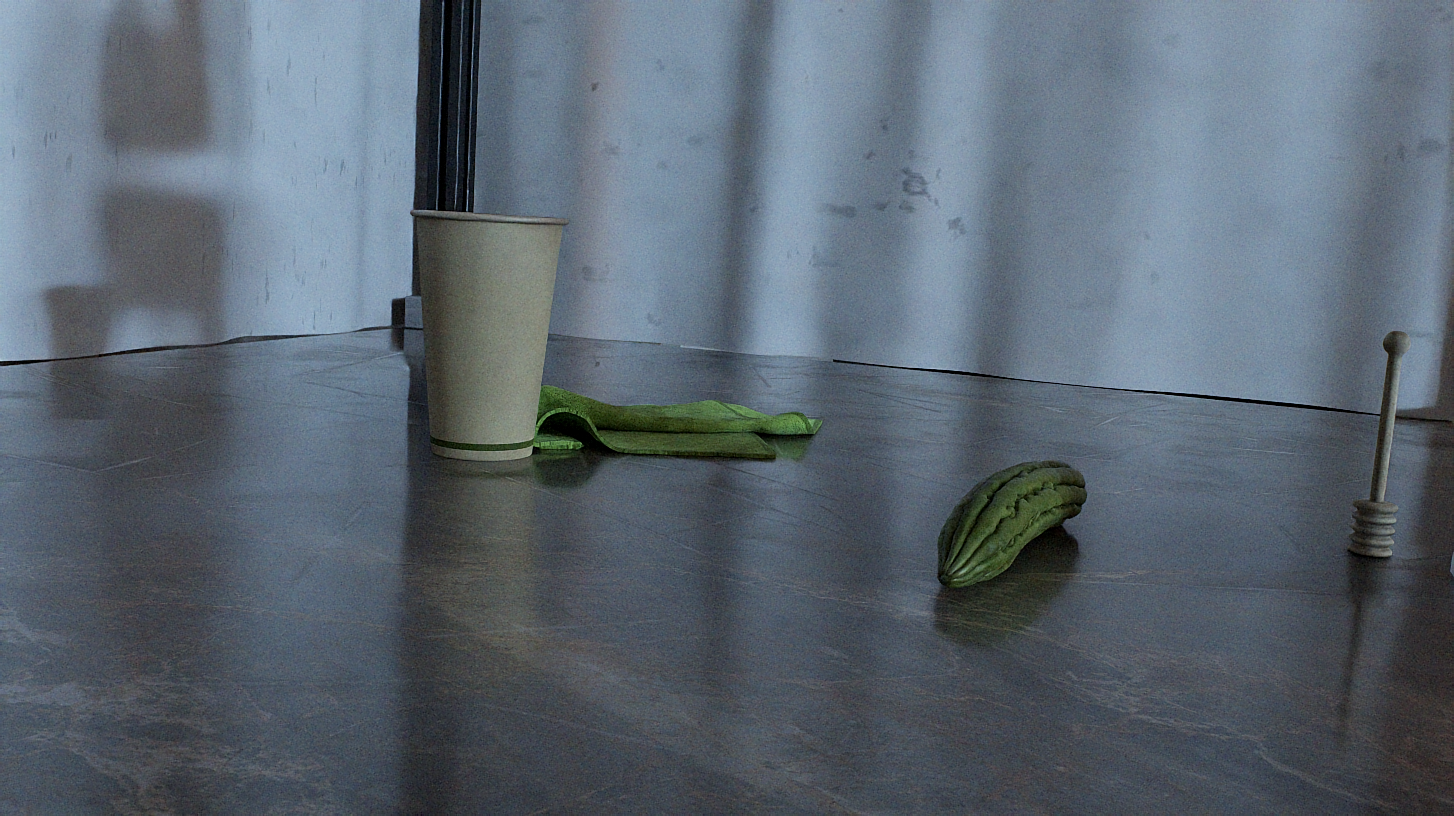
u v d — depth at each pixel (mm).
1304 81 1260
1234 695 438
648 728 381
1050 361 1353
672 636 465
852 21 1401
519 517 628
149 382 982
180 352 1170
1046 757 376
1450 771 382
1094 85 1312
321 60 1351
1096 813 341
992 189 1373
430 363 761
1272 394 1305
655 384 1147
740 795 340
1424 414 1239
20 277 1049
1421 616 548
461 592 502
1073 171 1328
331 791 327
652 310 1513
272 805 318
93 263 1106
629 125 1482
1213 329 1313
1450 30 1203
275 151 1326
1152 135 1295
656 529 621
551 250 758
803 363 1391
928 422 1020
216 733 358
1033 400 1196
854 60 1407
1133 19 1289
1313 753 391
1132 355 1328
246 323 1329
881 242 1411
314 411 897
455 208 1521
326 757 347
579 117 1510
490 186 1577
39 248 1058
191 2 1189
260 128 1311
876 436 936
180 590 482
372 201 1476
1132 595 555
